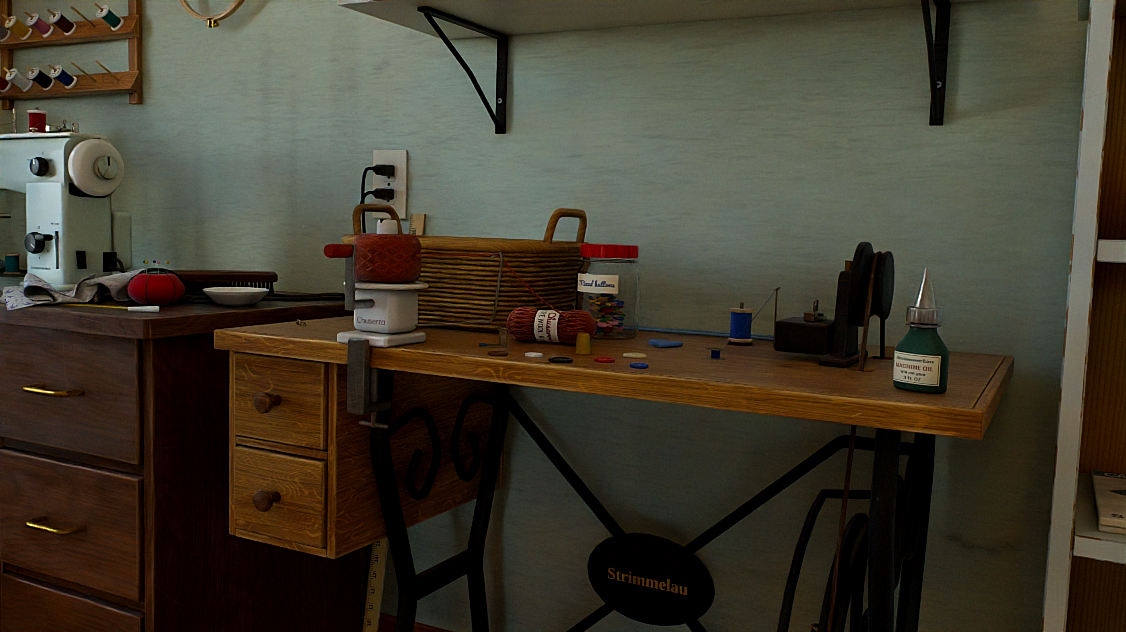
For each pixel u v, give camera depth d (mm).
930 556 1260
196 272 1562
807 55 1292
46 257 1544
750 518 1370
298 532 1150
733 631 1392
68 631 1316
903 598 1108
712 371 953
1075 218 863
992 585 1227
